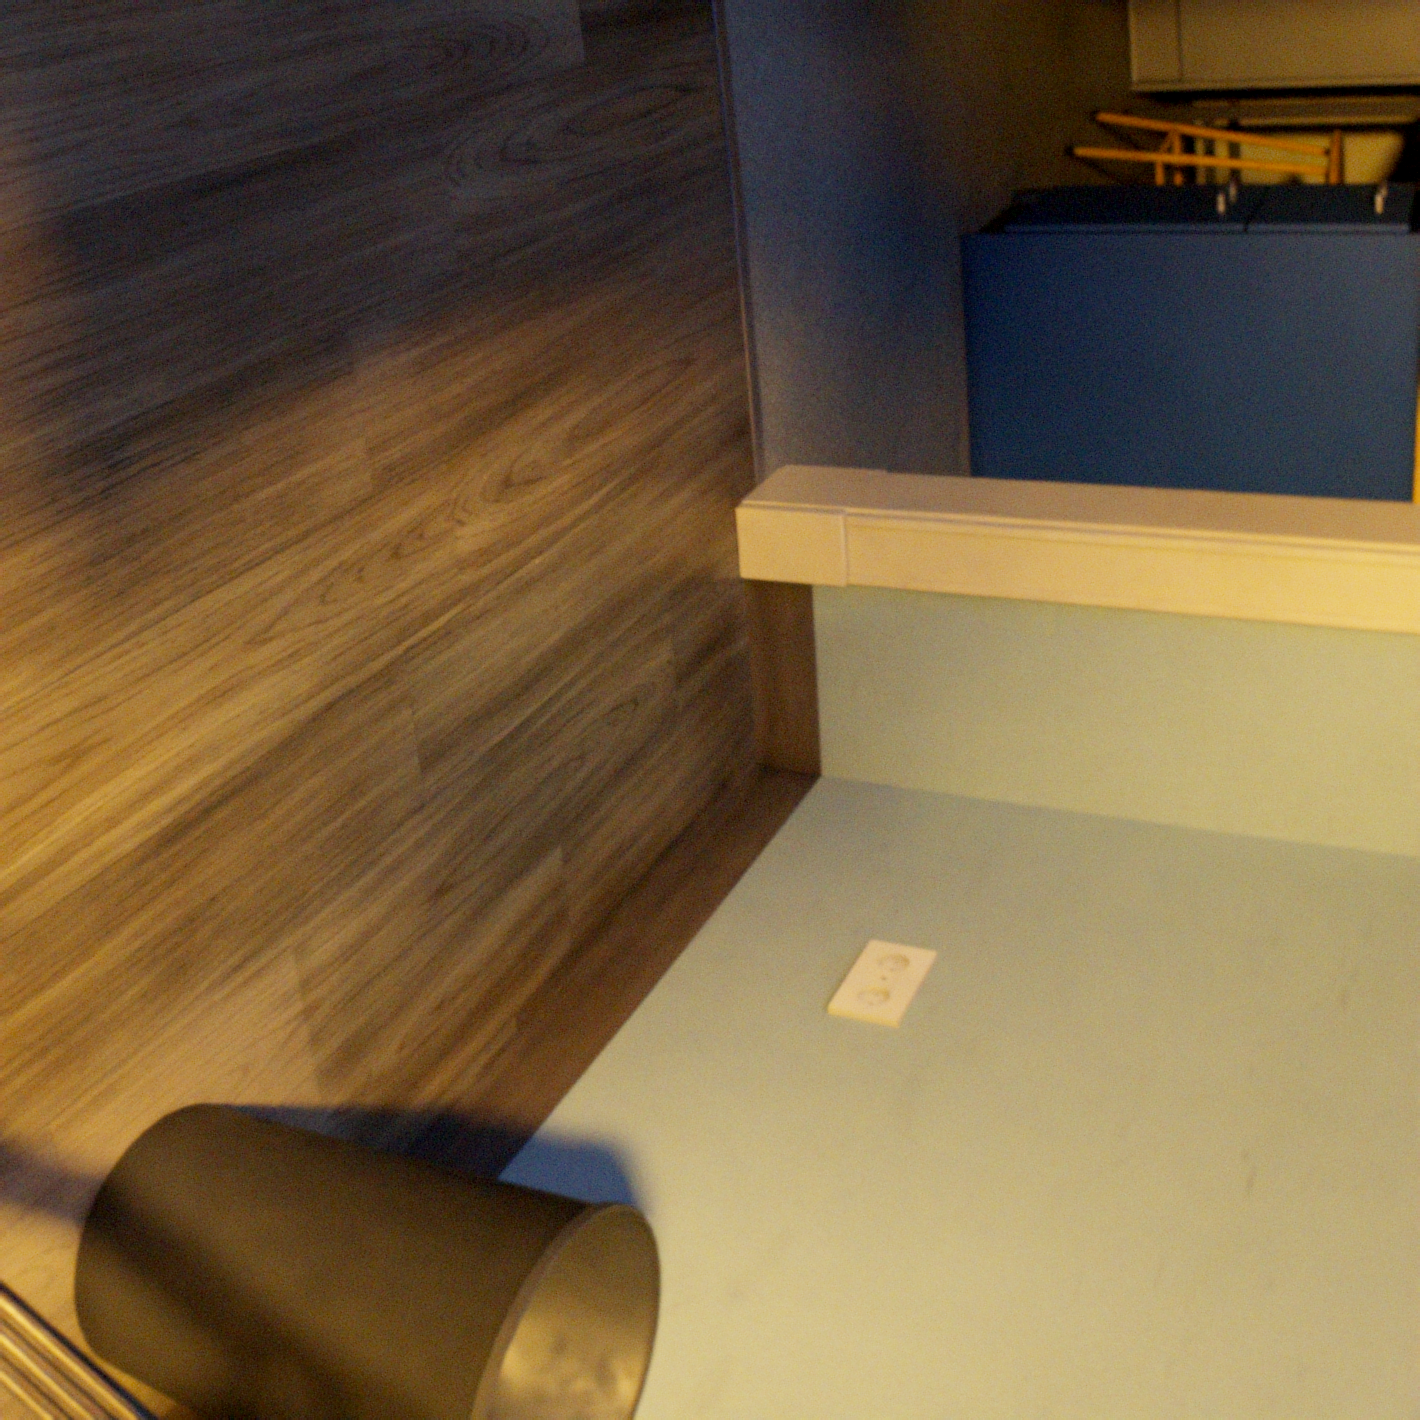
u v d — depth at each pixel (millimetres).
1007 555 2253
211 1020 1562
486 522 1898
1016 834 2303
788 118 2556
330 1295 1277
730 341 2417
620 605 2182
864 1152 1754
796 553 2429
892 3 2942
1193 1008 1870
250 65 1519
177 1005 1521
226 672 1547
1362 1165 1570
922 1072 1862
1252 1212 1548
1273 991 1866
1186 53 4640
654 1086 1926
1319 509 2102
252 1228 1350
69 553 1376
